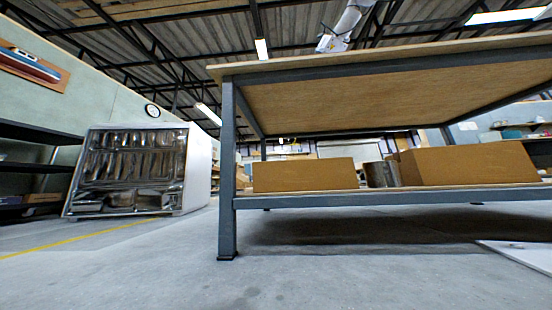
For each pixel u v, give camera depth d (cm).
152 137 126.9
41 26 272.1
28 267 43.1
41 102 153.6
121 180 115.6
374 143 919.1
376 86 72.1
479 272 32.4
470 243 46.4
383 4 281.8
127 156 121.0
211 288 30.9
